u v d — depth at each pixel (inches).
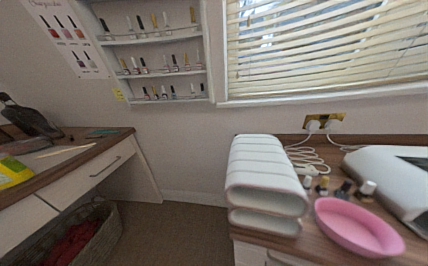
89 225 40.49
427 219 16.34
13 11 28.97
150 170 46.81
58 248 36.37
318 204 16.41
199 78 27.38
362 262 13.81
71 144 31.50
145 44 25.98
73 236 38.50
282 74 26.01
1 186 21.27
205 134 34.32
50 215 24.42
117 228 43.27
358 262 13.79
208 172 41.65
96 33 25.53
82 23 27.13
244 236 15.39
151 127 36.64
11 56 33.72
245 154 15.97
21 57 33.36
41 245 38.59
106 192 55.02
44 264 35.19
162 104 32.23
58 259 34.13
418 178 16.16
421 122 25.27
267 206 13.77
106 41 25.30
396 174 17.15
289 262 18.18
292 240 14.86
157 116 34.34
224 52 24.60
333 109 25.90
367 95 23.02
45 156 27.87
